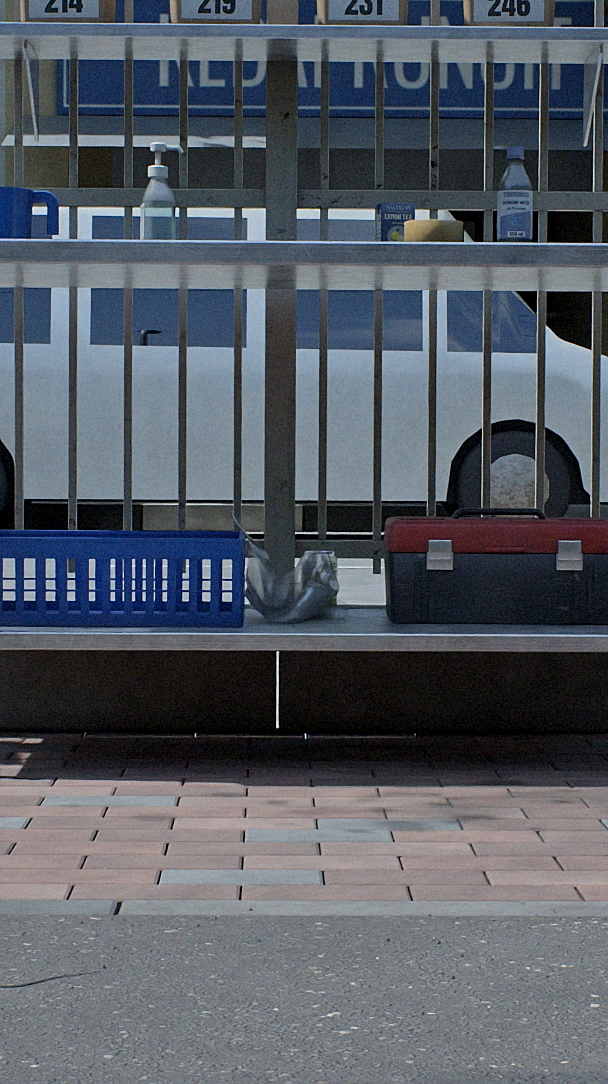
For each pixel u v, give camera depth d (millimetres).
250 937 2689
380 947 2640
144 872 3096
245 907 2861
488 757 4255
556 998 2402
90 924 2756
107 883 3021
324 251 3900
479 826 3478
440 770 4069
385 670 4571
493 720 4578
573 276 4122
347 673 4570
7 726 4564
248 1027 2276
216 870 3114
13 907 2853
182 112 4584
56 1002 2373
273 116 4565
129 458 4609
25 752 4267
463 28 4306
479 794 3795
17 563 4042
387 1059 2161
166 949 2623
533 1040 2233
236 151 4589
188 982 2464
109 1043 2213
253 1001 2382
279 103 4565
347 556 4617
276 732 4582
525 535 4151
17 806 3641
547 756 4265
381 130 4592
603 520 4192
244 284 4384
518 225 4370
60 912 2824
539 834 3434
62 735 4524
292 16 4558
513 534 4151
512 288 4453
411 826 3459
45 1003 2368
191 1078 2089
